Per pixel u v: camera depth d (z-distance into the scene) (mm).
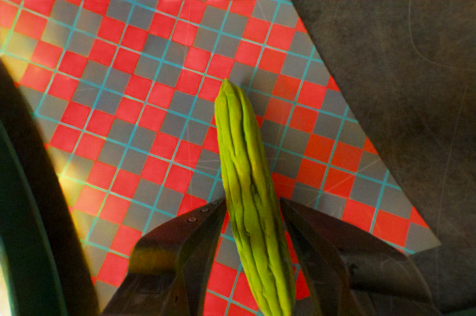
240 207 118
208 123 162
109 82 170
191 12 173
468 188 149
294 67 163
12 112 174
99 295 152
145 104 166
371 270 58
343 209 149
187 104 164
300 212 99
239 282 147
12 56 176
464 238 146
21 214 155
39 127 169
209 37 170
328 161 153
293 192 152
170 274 66
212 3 173
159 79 168
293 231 110
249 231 115
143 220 156
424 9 164
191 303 88
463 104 155
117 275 153
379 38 163
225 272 149
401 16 164
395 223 146
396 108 157
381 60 161
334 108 157
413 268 58
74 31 176
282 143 156
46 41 177
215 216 111
